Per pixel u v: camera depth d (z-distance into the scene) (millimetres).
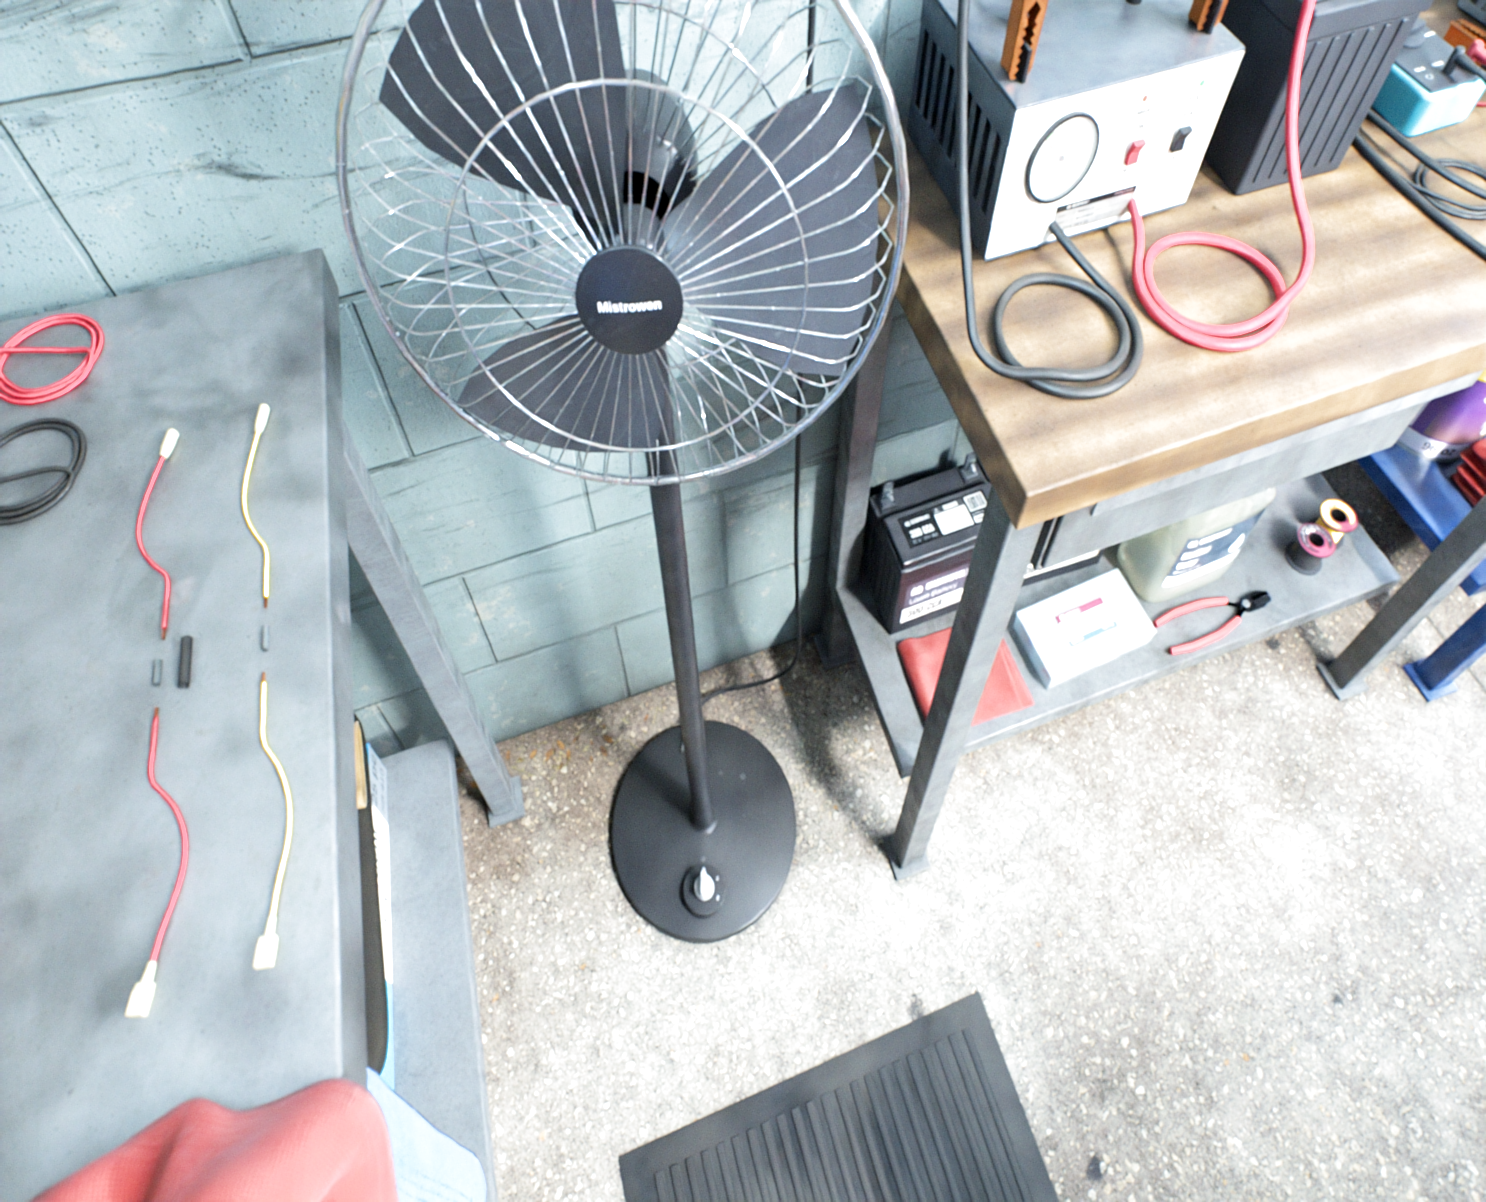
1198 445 726
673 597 965
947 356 782
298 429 678
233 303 752
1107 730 1530
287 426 680
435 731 1460
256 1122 435
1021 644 1385
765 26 836
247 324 739
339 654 595
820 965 1350
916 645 1374
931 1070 1269
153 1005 473
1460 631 1465
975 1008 1311
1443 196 849
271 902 498
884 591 1369
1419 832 1429
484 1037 1311
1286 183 878
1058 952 1350
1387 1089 1250
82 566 618
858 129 579
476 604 1274
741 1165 1216
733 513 1324
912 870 1411
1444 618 1624
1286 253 827
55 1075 458
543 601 1319
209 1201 383
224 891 502
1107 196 815
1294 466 888
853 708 1564
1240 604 1403
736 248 627
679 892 1386
